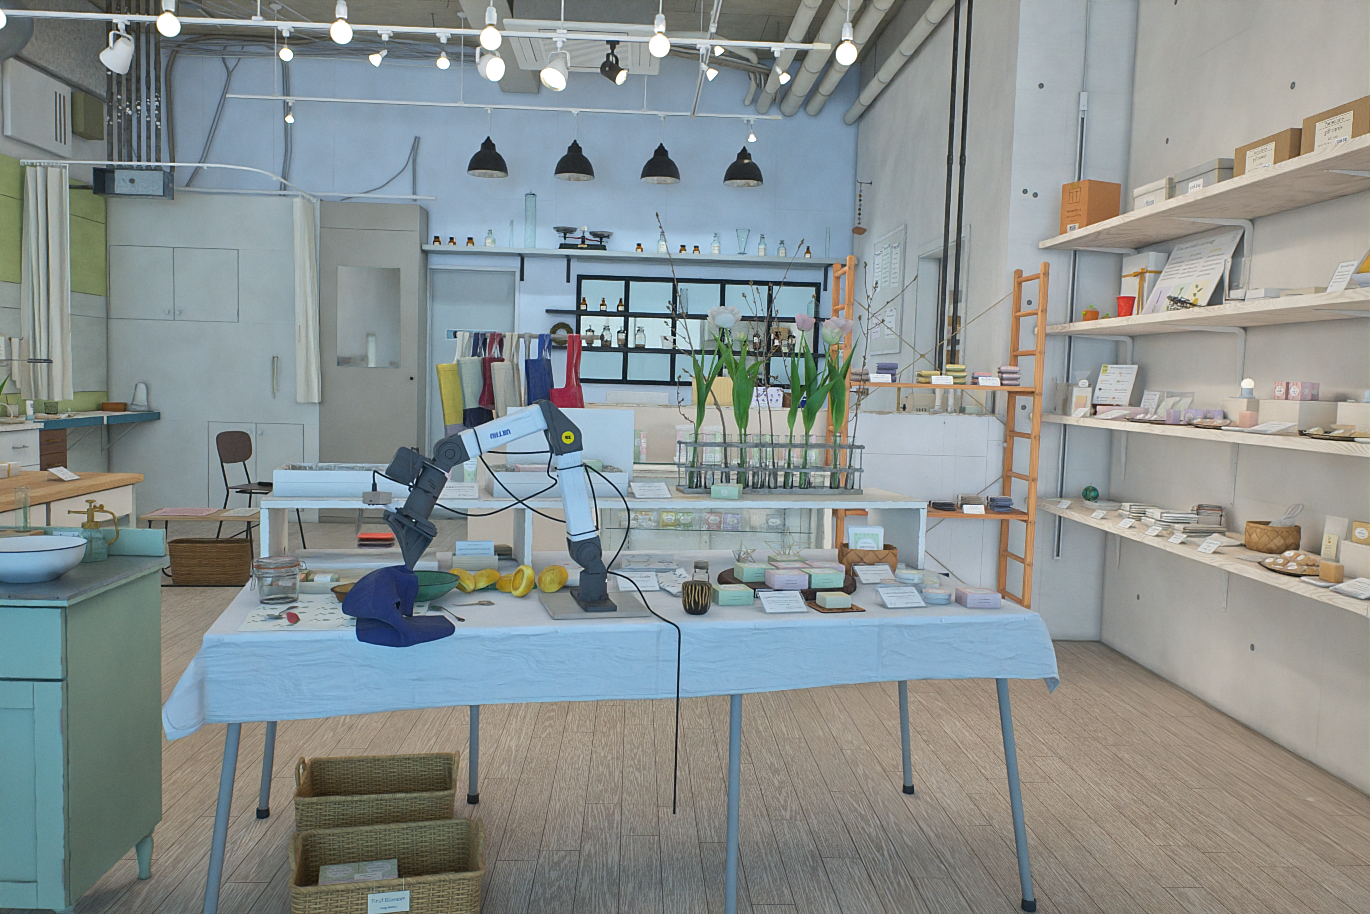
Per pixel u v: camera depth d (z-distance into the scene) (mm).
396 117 8563
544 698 2207
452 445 2222
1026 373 5124
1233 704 4066
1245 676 3992
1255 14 4041
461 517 8986
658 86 8625
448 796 2730
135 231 8213
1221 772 3478
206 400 8333
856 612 2412
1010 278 5086
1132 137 5027
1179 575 4490
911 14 7068
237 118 8515
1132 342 4963
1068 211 4818
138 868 2600
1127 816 3096
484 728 3694
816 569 2612
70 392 7197
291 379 8346
